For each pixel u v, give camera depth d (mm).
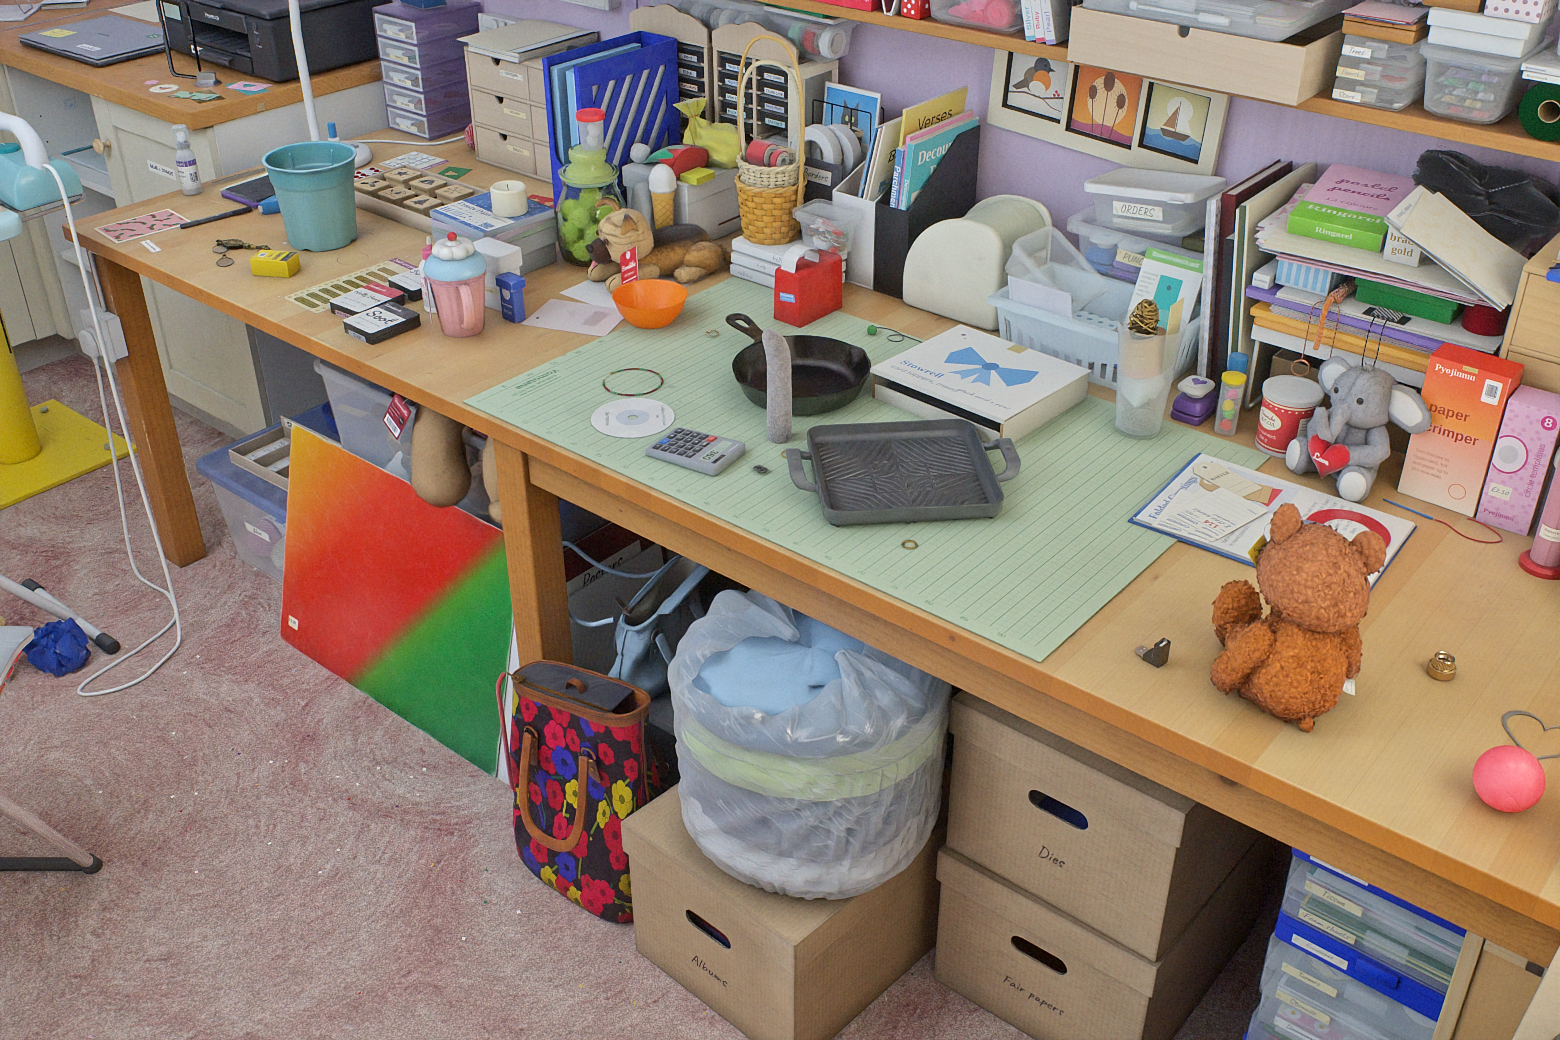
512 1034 2166
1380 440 1943
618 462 2055
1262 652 1547
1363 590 1500
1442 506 1957
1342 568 1490
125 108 3221
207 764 2661
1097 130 2399
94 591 3118
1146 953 1937
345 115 3282
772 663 1976
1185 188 2232
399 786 2612
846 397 2162
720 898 2046
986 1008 2196
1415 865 1488
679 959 2211
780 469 2038
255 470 3043
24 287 3845
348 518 2765
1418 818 1466
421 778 2630
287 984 2243
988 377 2165
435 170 3082
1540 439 1834
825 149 2560
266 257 2609
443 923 2345
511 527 2283
